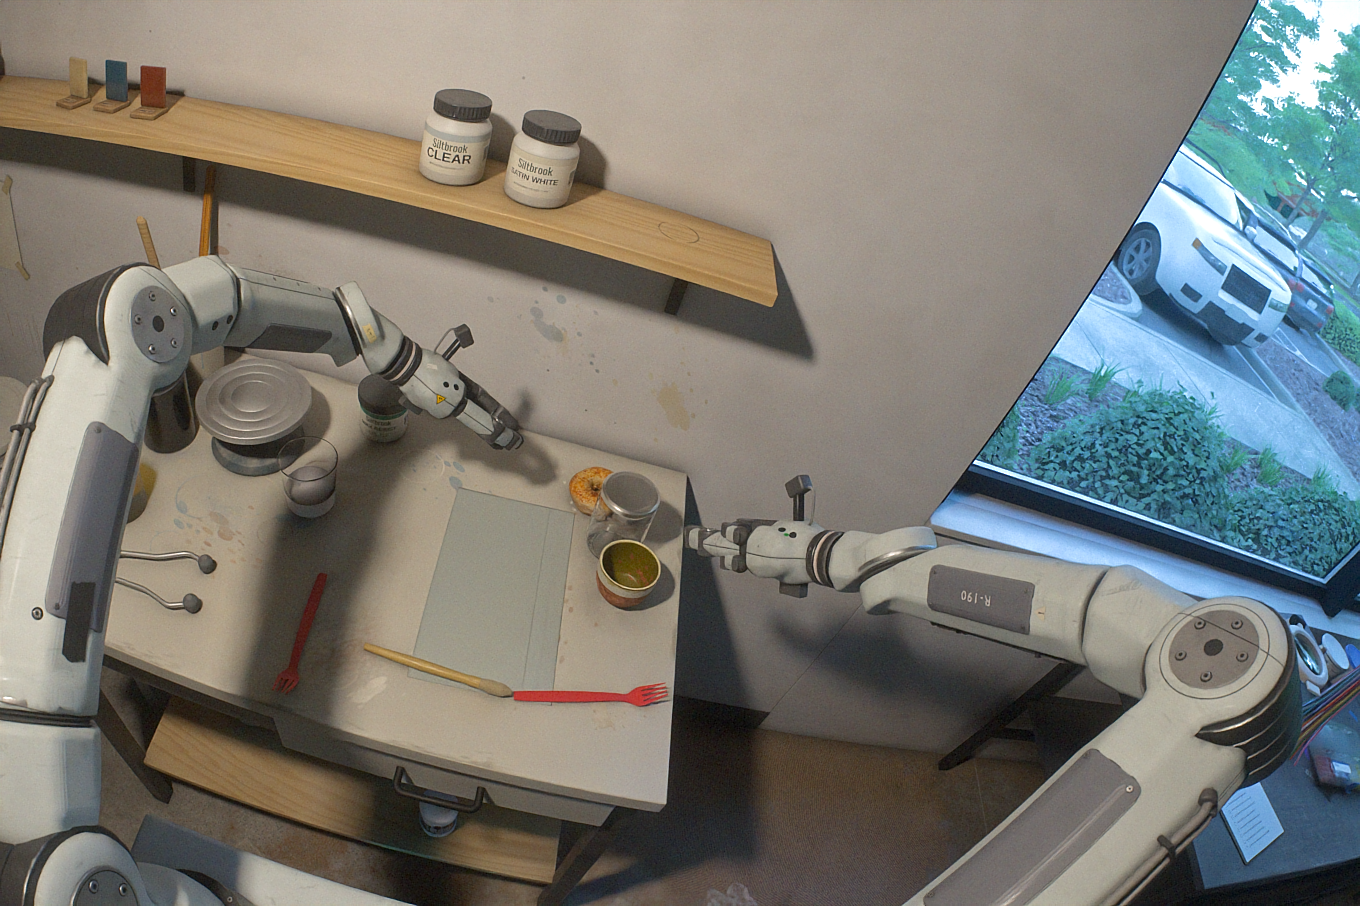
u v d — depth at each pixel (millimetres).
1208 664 336
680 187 958
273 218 995
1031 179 906
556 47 833
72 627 337
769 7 788
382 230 1011
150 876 373
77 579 347
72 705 322
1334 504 3062
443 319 1114
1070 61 788
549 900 1314
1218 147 21349
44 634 317
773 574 765
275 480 994
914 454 1251
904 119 871
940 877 371
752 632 1621
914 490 1308
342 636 861
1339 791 1254
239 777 1197
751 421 1222
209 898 405
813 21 796
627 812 923
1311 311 11406
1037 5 746
